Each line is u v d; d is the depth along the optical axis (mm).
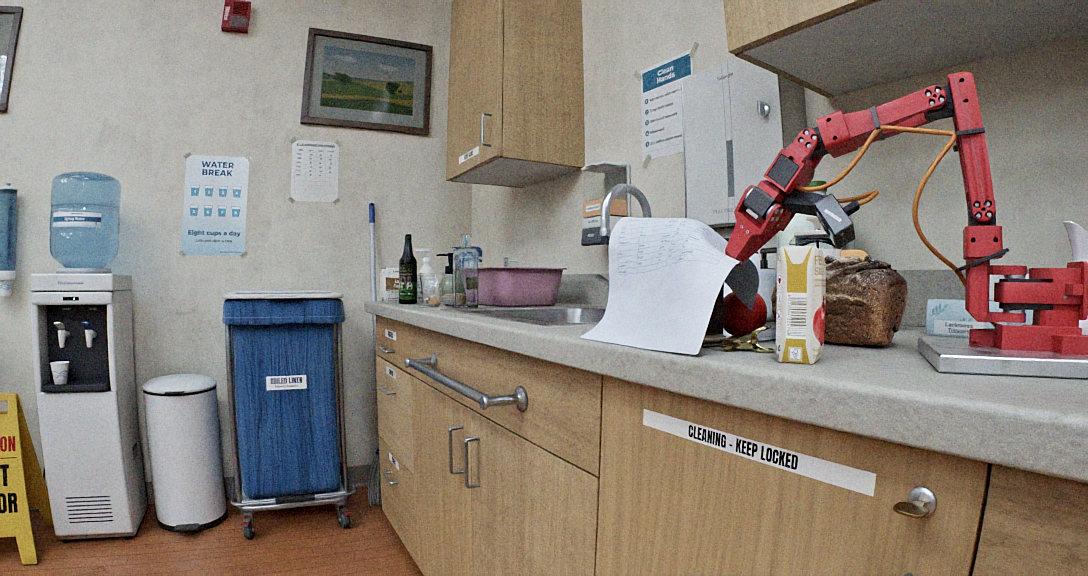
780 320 448
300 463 1865
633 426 625
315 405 1898
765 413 412
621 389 647
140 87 1878
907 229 821
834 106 941
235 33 2057
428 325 1199
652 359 539
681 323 528
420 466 1420
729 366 450
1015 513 256
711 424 514
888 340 520
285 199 2205
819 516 395
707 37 1238
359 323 2378
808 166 508
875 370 387
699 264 543
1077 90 547
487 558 1020
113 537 1590
